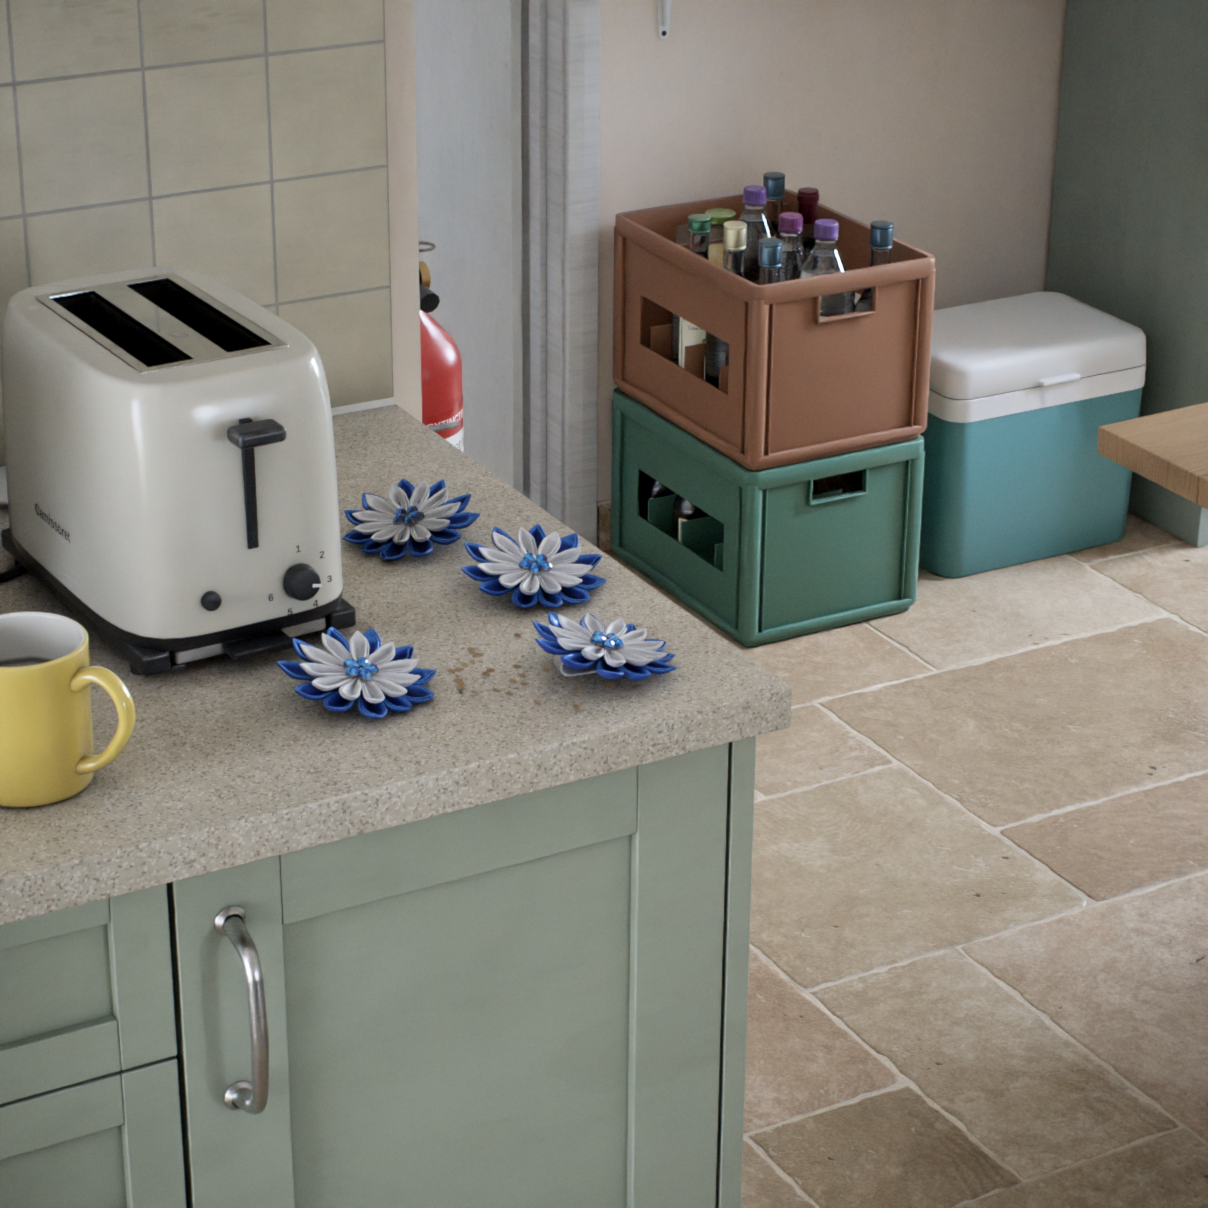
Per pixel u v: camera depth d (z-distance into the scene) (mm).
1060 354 4243
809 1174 2920
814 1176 2917
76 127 2137
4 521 2119
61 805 1714
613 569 2045
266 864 1767
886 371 4015
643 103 4152
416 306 2346
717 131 4232
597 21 4050
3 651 1743
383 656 1871
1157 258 4374
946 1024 3179
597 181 4146
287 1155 1858
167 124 2172
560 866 1892
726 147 4250
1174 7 4229
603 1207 2024
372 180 2273
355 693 1822
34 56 2102
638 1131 2003
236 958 1782
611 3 4067
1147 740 3823
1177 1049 3137
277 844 1717
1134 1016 3197
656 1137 2013
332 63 2220
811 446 3993
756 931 3361
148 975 1755
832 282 3904
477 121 4271
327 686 1819
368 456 2245
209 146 2195
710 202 4230
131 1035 1764
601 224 4192
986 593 4261
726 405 3991
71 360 1857
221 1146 1829
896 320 3991
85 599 1906
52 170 2140
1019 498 4307
